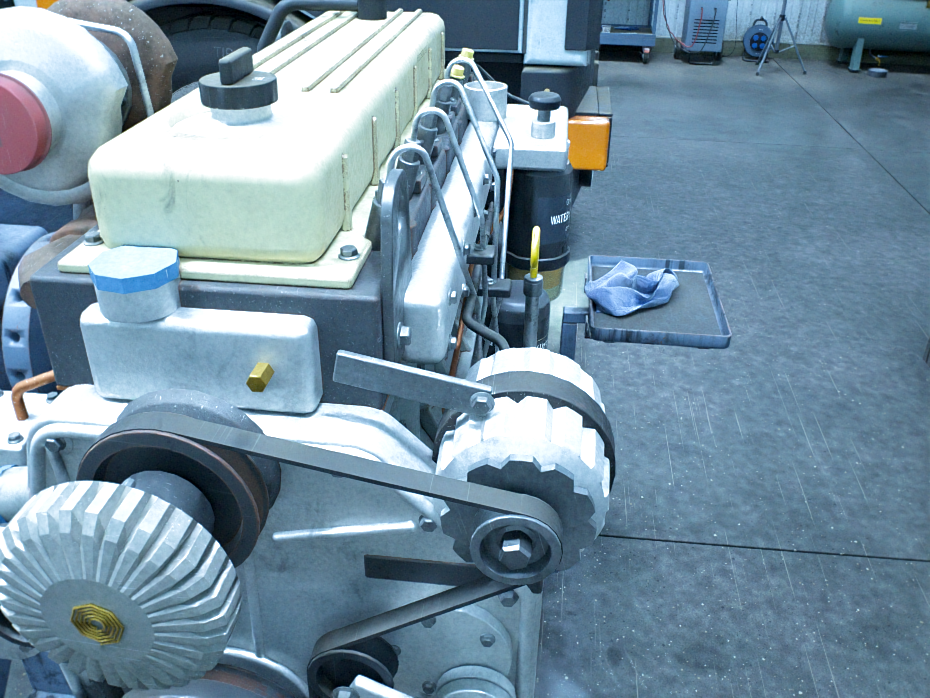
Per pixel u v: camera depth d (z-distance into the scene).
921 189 4.795
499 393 0.696
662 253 3.935
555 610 2.049
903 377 3.003
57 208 4.368
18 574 0.554
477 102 1.220
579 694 1.839
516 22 2.769
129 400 0.733
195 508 0.634
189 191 0.676
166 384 0.712
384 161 0.950
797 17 7.898
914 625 2.009
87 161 0.824
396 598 0.767
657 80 7.112
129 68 0.896
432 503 0.707
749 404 2.842
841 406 2.836
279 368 0.691
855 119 6.129
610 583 2.128
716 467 2.543
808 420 2.763
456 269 0.814
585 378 0.772
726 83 7.066
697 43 7.593
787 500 2.412
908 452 2.614
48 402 0.895
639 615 2.037
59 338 0.733
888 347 3.191
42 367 1.133
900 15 7.281
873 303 3.514
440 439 0.726
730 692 1.844
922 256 3.953
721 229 4.206
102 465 0.654
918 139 5.705
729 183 4.819
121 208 0.691
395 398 0.838
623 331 1.567
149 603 0.548
